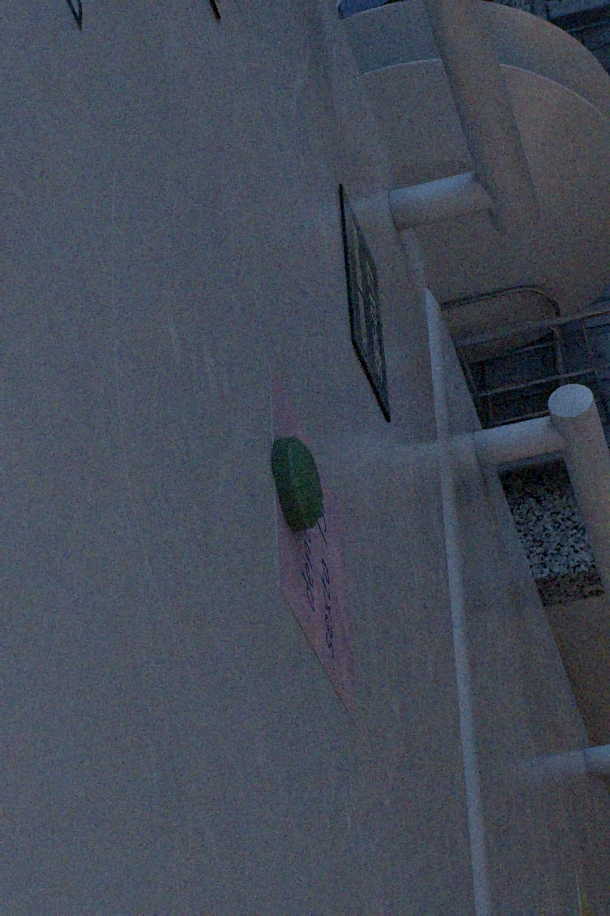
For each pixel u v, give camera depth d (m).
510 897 0.816
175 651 0.437
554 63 1.267
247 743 0.478
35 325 0.391
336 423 0.668
